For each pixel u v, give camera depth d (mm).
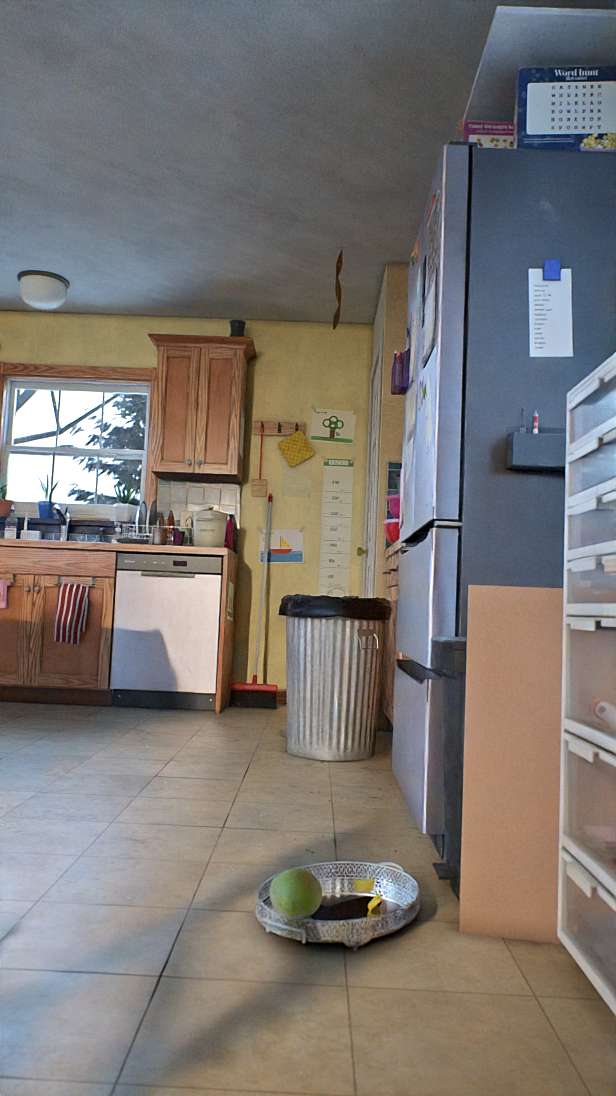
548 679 1610
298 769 3122
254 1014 1248
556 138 2172
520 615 1632
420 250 2547
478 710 1632
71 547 4644
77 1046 1138
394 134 3198
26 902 1660
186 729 3971
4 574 4652
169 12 2587
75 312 5366
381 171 3473
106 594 4635
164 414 5003
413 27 2606
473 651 1644
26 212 3987
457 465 2055
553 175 2112
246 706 4952
